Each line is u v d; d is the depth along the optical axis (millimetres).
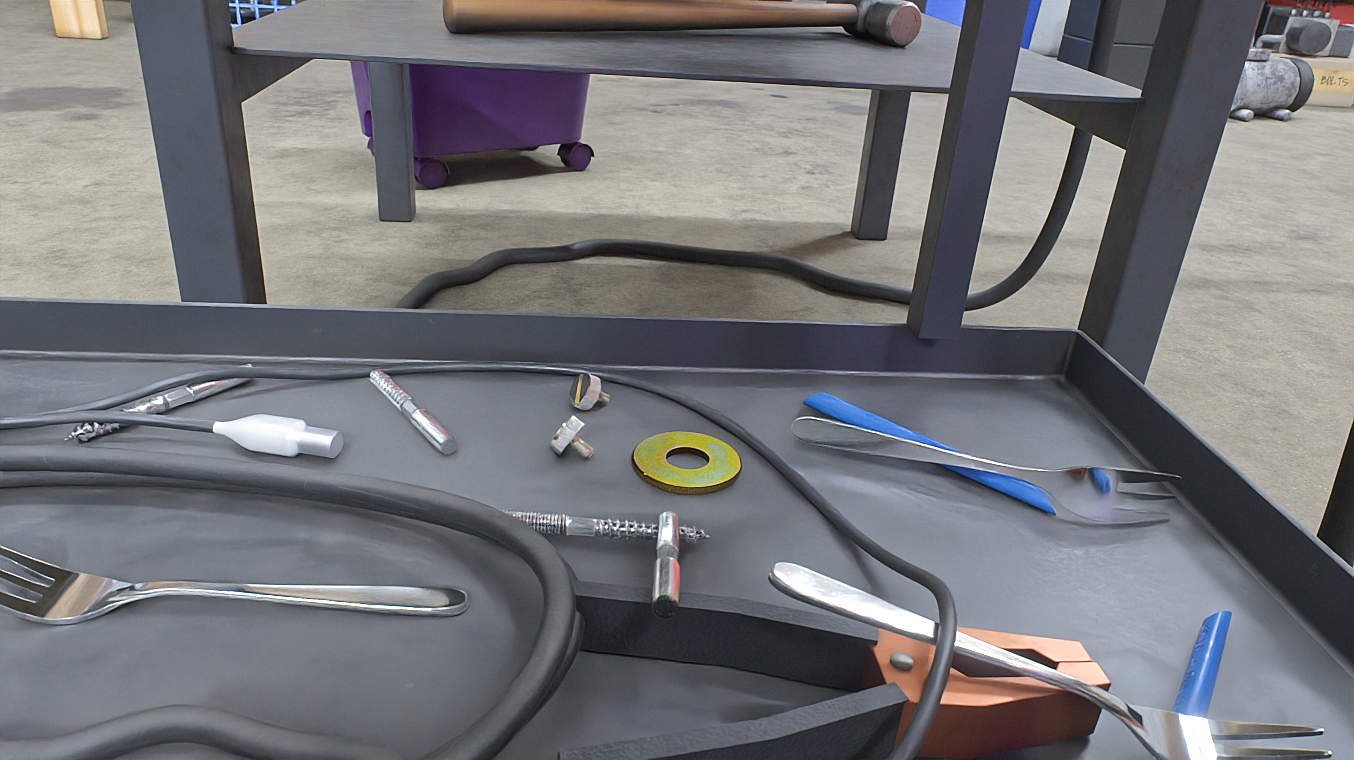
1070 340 486
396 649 289
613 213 1158
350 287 894
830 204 1257
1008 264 1084
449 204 1146
